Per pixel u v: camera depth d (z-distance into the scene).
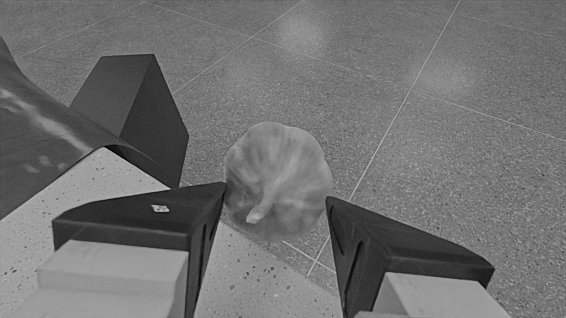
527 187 1.141
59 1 2.288
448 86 1.566
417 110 1.439
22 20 2.076
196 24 2.034
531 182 1.156
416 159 1.234
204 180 1.164
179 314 0.056
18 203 0.259
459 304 0.055
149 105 0.914
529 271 0.931
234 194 0.120
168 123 1.067
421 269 0.062
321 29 1.985
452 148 1.275
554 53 1.783
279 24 2.033
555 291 0.891
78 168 0.286
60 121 0.328
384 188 1.138
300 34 1.940
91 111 0.786
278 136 0.120
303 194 0.116
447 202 1.097
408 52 1.791
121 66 0.927
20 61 1.729
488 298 0.059
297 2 2.272
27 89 0.381
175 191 0.086
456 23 2.041
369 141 1.302
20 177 0.278
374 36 1.922
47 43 1.866
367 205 1.089
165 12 2.159
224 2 2.274
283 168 0.114
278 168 0.115
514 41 1.878
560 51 1.798
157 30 1.978
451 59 1.740
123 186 0.272
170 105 1.101
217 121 1.388
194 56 1.764
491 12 2.154
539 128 1.356
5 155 0.295
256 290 0.212
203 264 0.078
